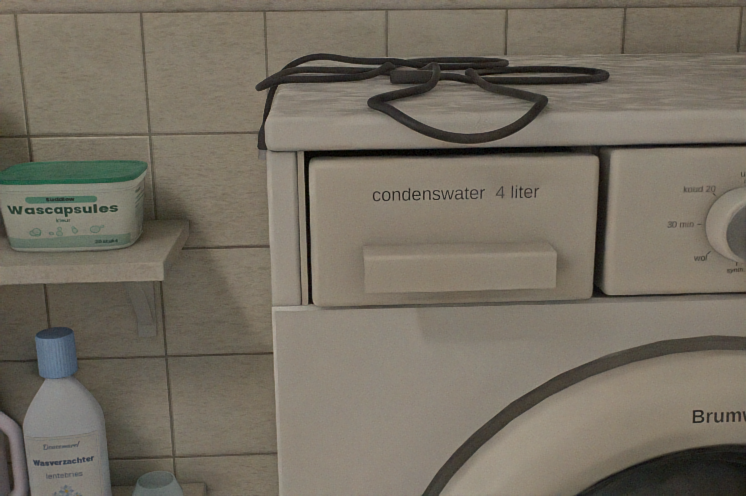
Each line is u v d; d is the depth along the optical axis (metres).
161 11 1.121
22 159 1.155
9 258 1.014
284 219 0.590
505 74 0.851
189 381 1.247
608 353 0.624
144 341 1.228
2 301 1.202
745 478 1.064
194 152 1.166
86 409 1.124
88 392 1.143
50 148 1.154
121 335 1.224
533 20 1.148
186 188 1.177
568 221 0.592
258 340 1.237
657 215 0.596
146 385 1.244
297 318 0.604
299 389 0.617
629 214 0.595
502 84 0.749
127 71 1.135
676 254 0.604
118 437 1.262
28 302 1.204
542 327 0.616
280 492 0.639
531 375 0.625
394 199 0.581
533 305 0.612
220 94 1.149
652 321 0.620
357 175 0.576
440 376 0.621
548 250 0.573
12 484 1.271
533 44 1.156
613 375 0.609
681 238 0.601
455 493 0.616
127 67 1.133
